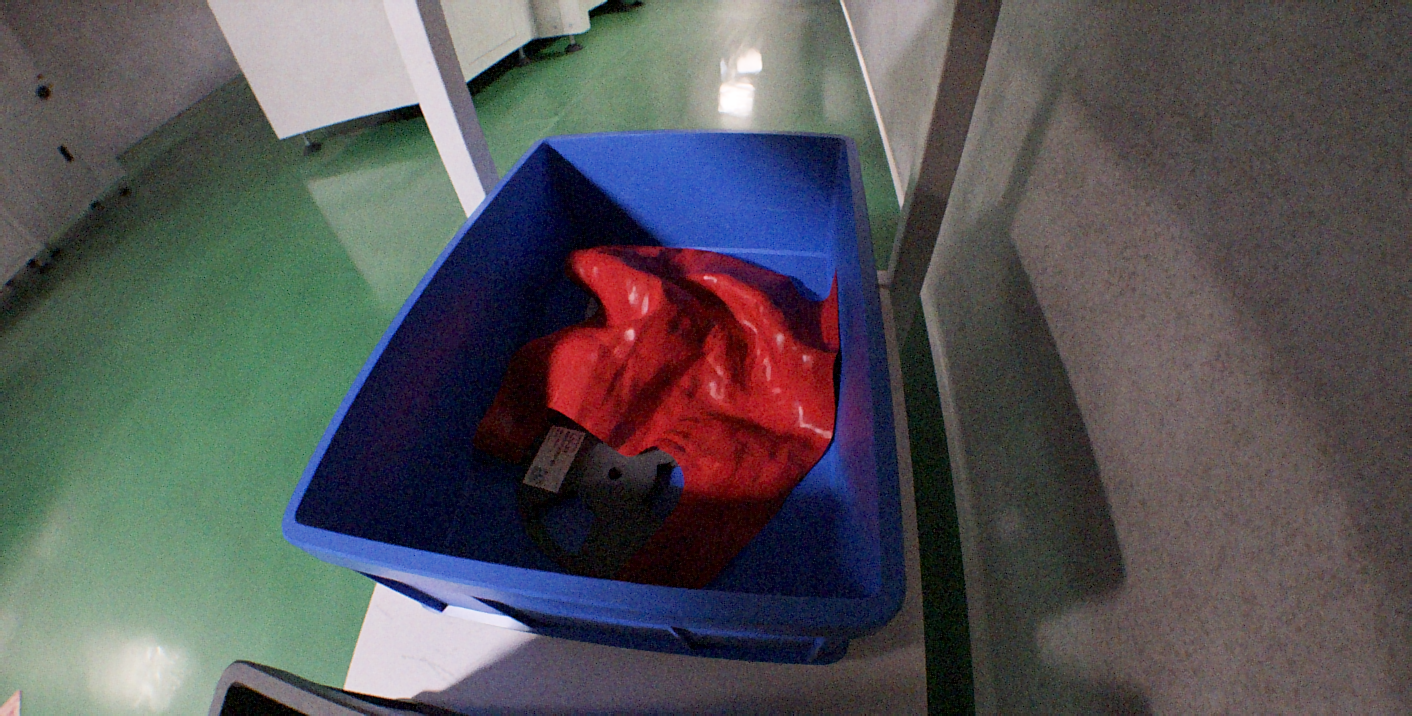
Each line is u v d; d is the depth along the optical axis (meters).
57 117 1.099
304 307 0.837
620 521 0.376
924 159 0.435
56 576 0.431
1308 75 0.134
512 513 0.388
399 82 1.203
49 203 1.196
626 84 1.497
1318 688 0.133
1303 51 0.133
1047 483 0.419
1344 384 0.141
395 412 0.303
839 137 0.461
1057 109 0.386
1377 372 0.124
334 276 0.895
